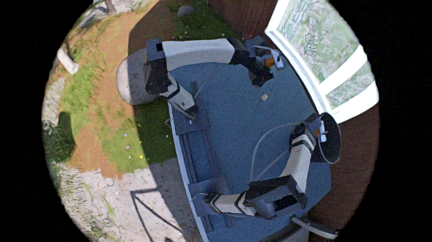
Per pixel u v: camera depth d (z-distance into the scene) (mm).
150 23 2359
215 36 2104
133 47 1990
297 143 276
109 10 2217
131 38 2128
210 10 2644
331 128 481
